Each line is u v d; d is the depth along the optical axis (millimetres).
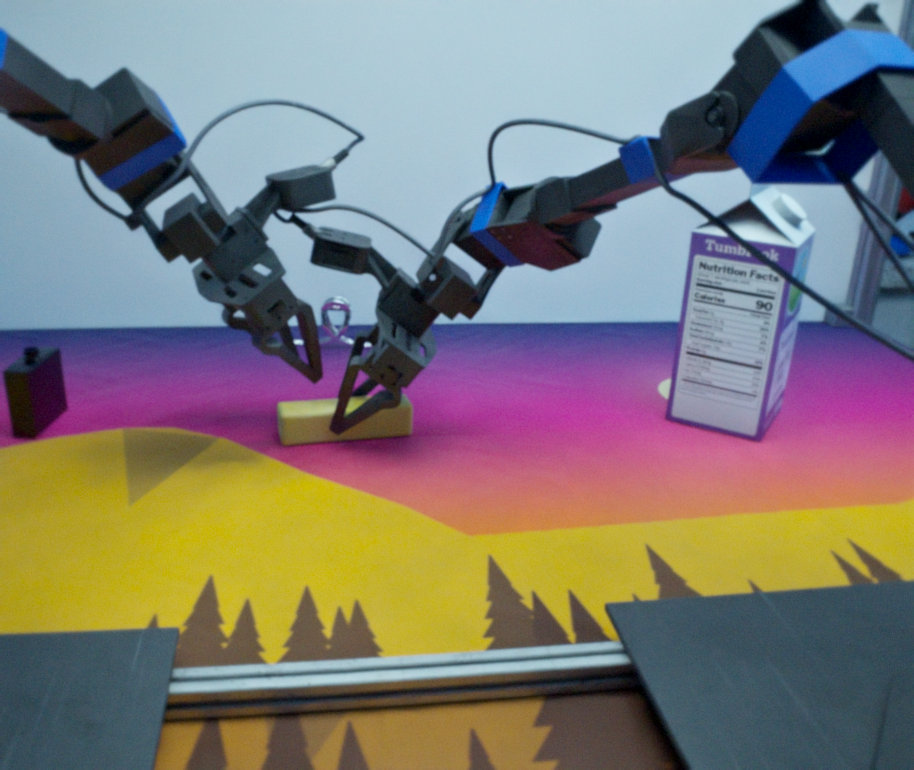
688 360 834
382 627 550
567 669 491
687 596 591
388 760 448
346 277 1084
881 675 479
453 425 837
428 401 889
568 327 1131
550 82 1028
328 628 547
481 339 1074
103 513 664
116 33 941
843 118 479
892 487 747
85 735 419
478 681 485
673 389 852
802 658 492
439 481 732
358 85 999
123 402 859
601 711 486
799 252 768
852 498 727
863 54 408
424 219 1070
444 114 1025
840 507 712
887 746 416
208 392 890
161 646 484
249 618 553
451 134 1035
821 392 951
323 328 1006
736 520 688
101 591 572
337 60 985
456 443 801
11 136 966
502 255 715
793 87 416
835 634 513
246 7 950
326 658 520
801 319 1197
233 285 684
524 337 1087
